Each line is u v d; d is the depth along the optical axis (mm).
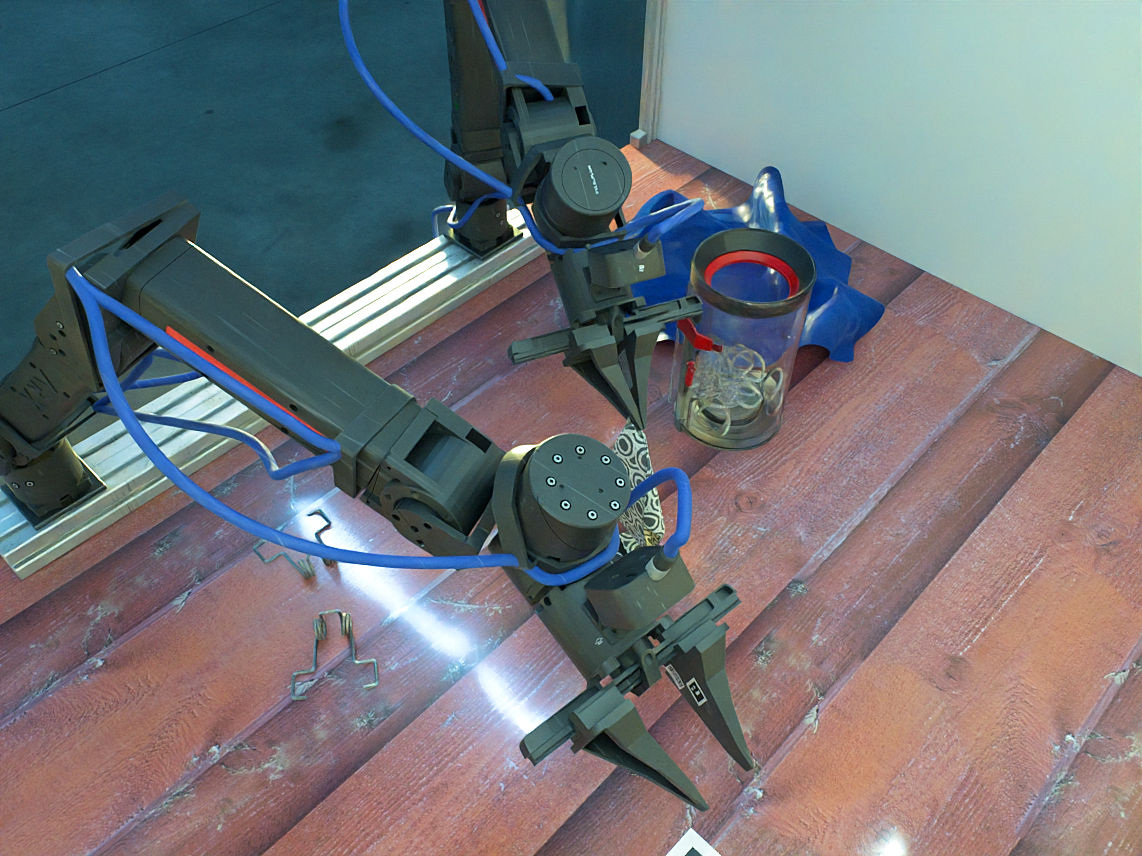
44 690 840
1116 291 1072
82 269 569
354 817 769
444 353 1125
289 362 598
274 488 990
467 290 1176
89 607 896
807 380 1099
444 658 863
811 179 1278
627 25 2161
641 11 2154
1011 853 755
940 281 1218
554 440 570
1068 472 1011
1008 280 1157
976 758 805
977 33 1027
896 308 1183
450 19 964
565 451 568
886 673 856
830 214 1287
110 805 775
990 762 803
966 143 1101
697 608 632
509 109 804
